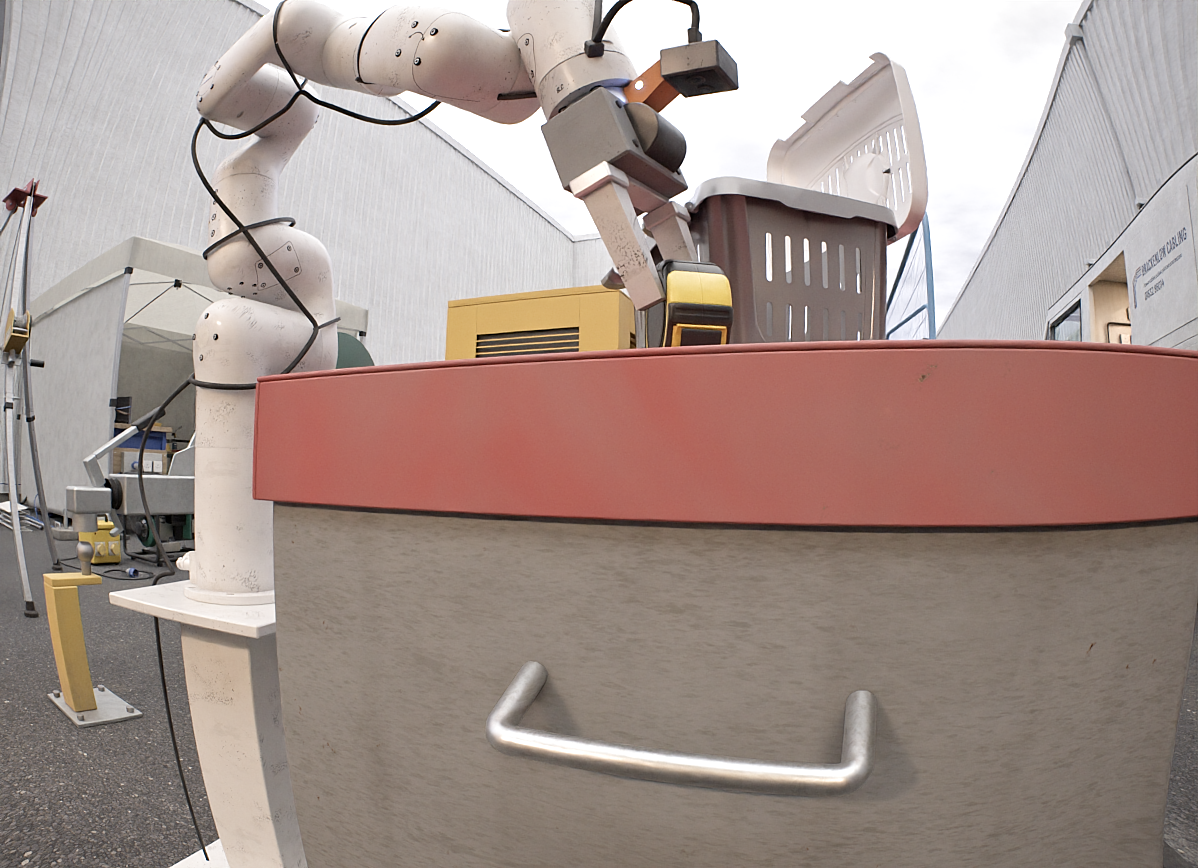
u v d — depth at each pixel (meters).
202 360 0.609
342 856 0.378
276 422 0.395
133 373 6.956
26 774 0.700
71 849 0.566
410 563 0.362
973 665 0.257
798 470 0.283
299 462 0.386
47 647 1.381
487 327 2.554
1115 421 0.230
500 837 0.335
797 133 0.787
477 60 0.446
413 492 0.353
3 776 0.683
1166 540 0.220
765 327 0.528
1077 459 0.238
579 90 0.422
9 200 1.880
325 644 0.383
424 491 0.351
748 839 0.288
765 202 0.527
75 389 4.498
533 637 0.333
